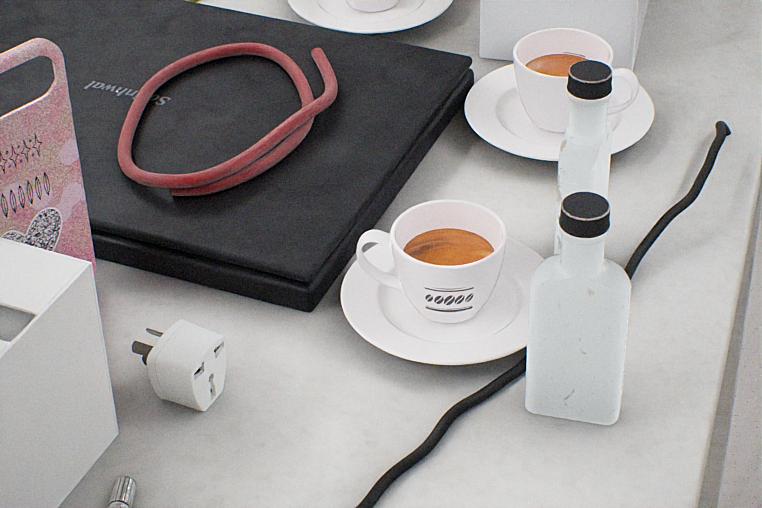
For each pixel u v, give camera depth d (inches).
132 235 37.01
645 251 37.26
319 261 35.97
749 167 40.41
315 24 45.38
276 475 32.37
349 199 37.73
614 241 38.15
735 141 41.33
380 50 43.00
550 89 40.05
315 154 39.22
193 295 36.90
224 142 39.71
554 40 41.77
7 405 29.24
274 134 38.90
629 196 39.55
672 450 32.68
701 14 46.44
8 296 30.02
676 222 38.68
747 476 81.65
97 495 32.04
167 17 44.63
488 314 35.75
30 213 34.79
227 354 35.27
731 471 81.95
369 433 33.25
